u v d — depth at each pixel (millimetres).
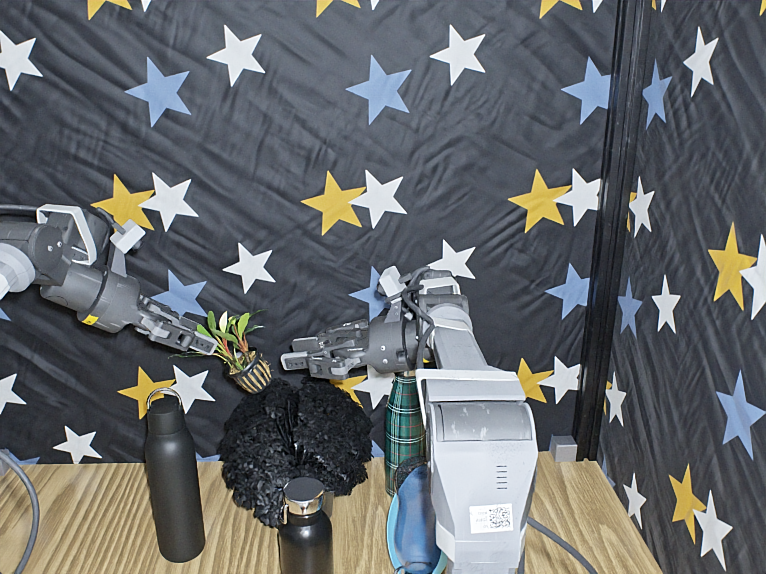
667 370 1002
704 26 874
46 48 1034
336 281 1188
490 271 1196
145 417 1258
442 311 769
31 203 1113
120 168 1102
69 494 1197
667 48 978
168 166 1106
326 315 1208
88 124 1076
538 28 1063
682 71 937
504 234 1175
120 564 1037
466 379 593
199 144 1096
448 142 1117
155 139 1090
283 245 1161
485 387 583
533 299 1219
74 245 812
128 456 1284
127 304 836
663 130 1000
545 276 1205
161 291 1177
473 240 1175
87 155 1092
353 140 1107
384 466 1284
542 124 1114
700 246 902
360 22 1047
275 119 1090
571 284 1213
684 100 934
